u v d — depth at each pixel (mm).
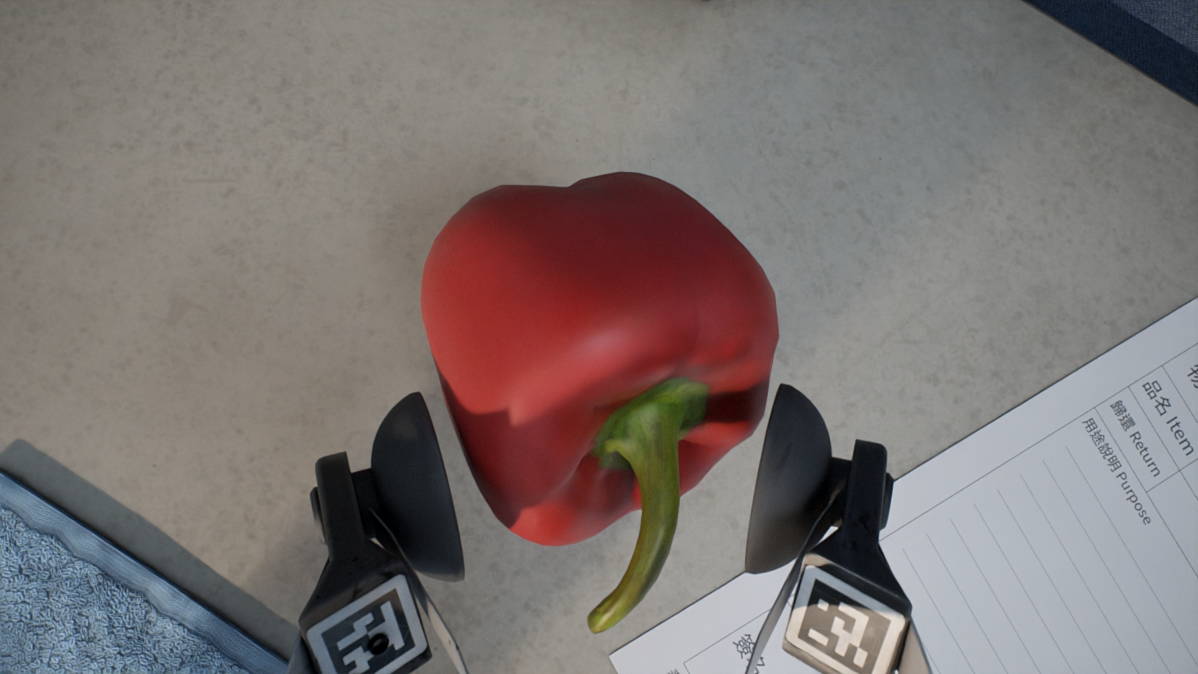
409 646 157
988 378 327
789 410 172
